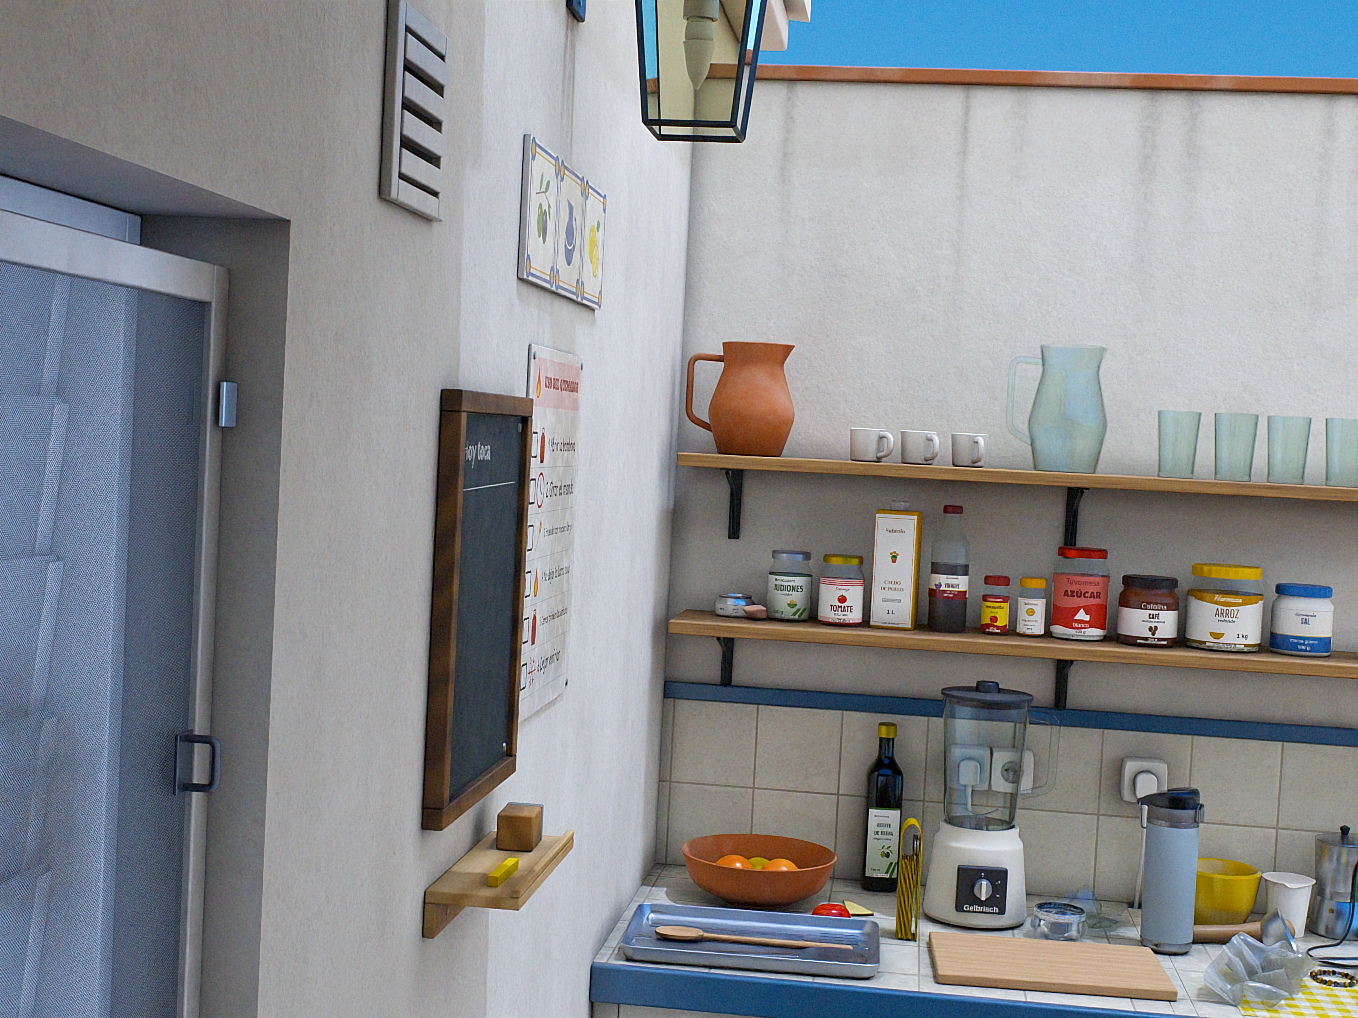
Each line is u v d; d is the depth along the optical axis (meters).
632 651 2.810
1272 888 2.934
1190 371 3.068
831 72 3.118
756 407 2.989
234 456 1.216
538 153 1.907
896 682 3.154
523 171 1.872
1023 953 2.692
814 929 2.811
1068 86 3.072
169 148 1.008
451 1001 1.772
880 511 3.021
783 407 3.011
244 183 1.121
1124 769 3.053
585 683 2.413
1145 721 3.083
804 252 3.150
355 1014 1.454
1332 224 3.029
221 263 1.213
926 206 3.119
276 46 1.161
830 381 3.152
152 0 0.976
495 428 1.767
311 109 1.233
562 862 2.320
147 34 0.972
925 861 3.146
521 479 1.884
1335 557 3.047
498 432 1.781
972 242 3.110
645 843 3.077
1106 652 2.888
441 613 1.613
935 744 3.136
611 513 2.543
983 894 2.838
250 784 1.223
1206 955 2.797
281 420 1.211
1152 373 3.077
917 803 3.144
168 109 1.004
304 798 1.299
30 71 0.849
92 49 0.910
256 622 1.218
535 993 2.192
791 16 3.868
